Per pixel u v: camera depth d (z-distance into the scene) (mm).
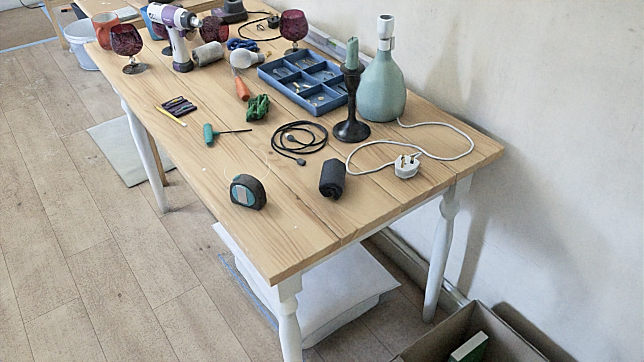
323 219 1005
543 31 997
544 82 1042
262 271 913
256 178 1014
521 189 1215
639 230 1003
